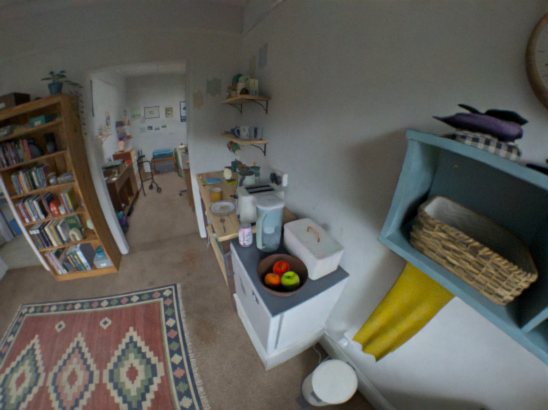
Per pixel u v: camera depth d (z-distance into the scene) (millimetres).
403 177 291
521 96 147
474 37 188
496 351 189
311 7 631
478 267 179
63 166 1025
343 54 594
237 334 1135
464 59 240
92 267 1309
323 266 668
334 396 532
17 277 800
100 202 1386
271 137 1274
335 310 930
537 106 120
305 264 717
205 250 1968
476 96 251
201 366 867
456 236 218
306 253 699
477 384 198
